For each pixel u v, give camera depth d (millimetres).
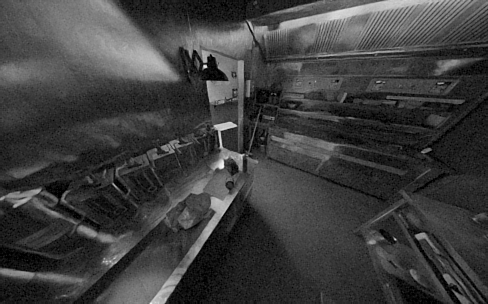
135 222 668
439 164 1260
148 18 680
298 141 1998
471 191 1052
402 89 1387
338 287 986
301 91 2335
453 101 1223
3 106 413
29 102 451
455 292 583
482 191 996
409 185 1461
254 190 1838
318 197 1759
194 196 783
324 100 1947
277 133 2146
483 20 1097
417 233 839
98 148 648
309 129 2097
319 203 1672
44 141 500
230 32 1293
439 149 1369
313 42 1790
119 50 616
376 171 1583
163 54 795
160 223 666
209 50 1184
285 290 963
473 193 1038
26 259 470
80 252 548
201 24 973
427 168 1267
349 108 2063
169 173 901
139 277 484
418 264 999
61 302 426
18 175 471
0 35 381
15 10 390
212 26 1071
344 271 1071
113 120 669
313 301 578
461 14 1114
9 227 389
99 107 610
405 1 1154
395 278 864
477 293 533
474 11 1079
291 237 1294
